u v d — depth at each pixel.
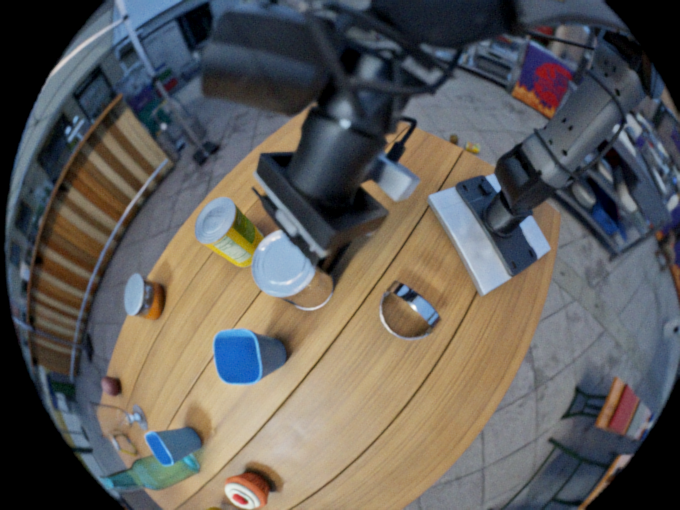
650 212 0.403
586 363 0.729
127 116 0.926
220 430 0.228
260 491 0.149
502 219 0.275
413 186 0.190
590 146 0.114
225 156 1.671
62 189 0.509
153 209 1.543
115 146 0.967
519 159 0.202
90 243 1.037
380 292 0.314
